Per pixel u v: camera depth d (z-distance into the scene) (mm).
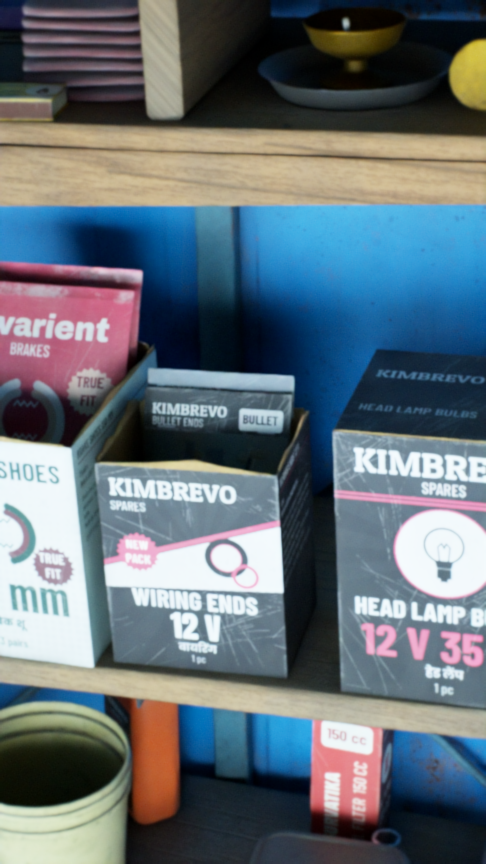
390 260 1418
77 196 1124
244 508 1205
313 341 1466
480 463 1133
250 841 1581
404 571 1184
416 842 1580
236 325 1458
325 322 1456
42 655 1292
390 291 1429
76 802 1396
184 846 1574
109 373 1315
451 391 1195
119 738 1487
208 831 1592
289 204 1089
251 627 1246
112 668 1280
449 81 1082
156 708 1544
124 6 1115
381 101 1090
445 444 1134
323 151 1065
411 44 1172
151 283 1482
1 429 1334
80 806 1400
